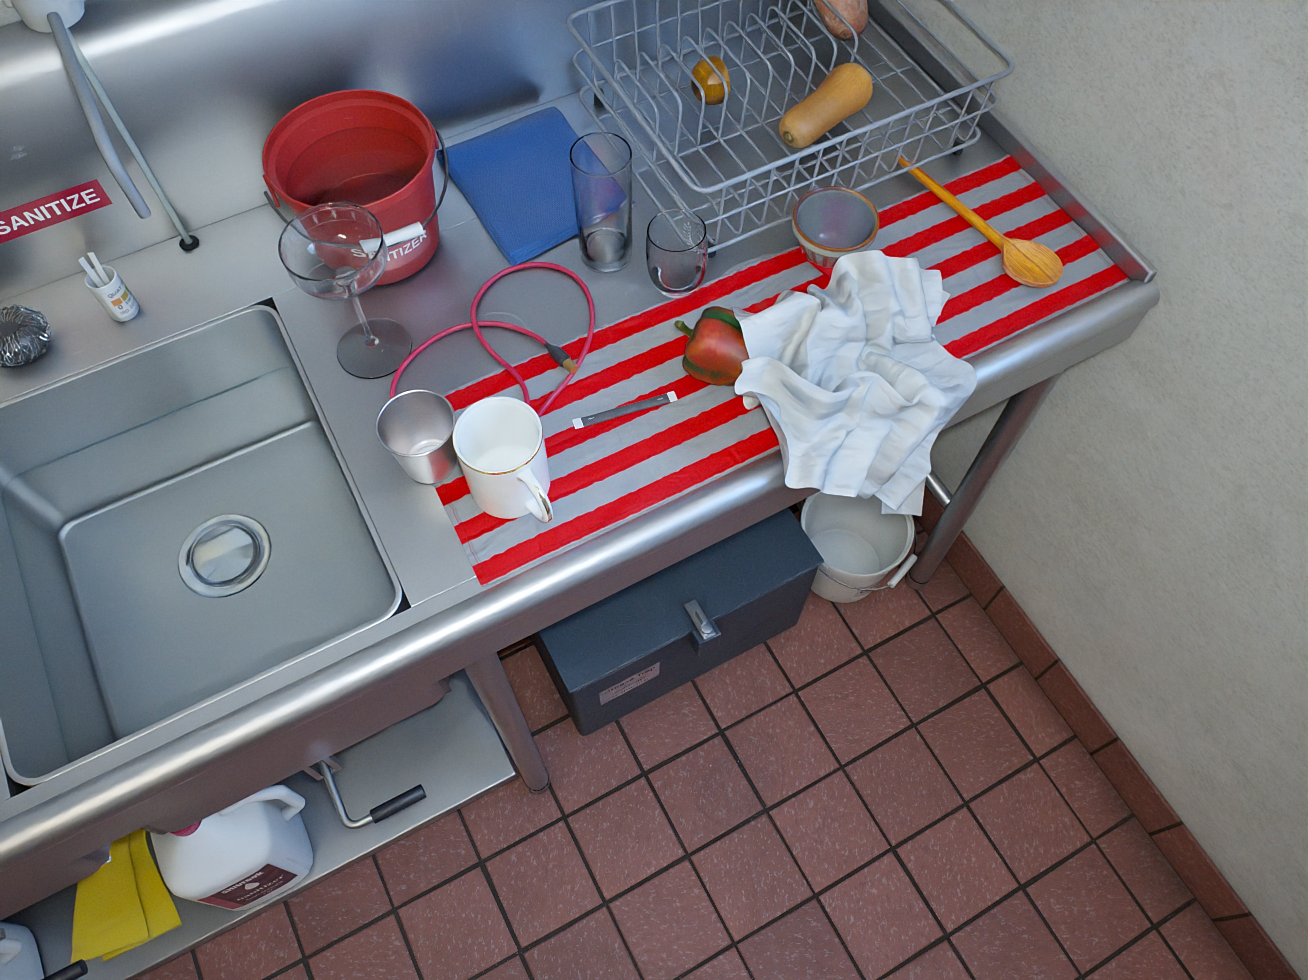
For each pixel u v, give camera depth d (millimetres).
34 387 1028
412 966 1591
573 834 1692
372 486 976
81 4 864
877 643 1860
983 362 1038
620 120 1190
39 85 921
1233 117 986
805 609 1889
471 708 1610
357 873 1657
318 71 1051
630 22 1201
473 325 1057
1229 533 1235
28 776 858
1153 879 1663
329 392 1028
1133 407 1295
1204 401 1180
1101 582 1522
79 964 1070
